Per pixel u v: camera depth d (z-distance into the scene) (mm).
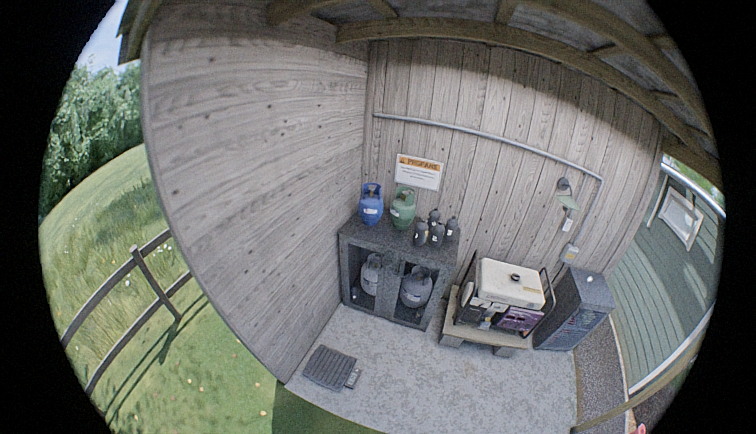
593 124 988
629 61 306
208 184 607
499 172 1517
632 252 1698
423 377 1564
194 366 1195
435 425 1158
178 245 557
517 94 1177
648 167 800
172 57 281
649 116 599
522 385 1363
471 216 1782
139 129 14188
